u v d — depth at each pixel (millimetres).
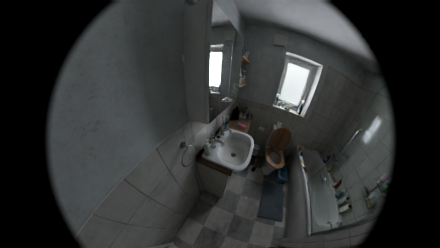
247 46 990
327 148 1182
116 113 190
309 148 1449
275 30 681
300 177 1092
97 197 137
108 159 188
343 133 826
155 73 266
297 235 577
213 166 782
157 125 371
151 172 387
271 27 673
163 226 540
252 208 1176
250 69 1201
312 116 1138
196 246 746
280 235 814
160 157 429
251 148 932
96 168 146
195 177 931
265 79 1202
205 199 1268
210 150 880
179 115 488
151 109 316
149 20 122
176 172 596
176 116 469
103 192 163
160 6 107
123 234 204
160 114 368
